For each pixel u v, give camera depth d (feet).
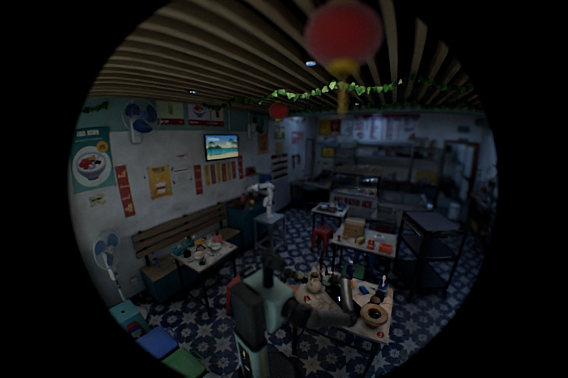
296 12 3.900
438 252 7.292
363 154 20.170
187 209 9.434
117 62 3.217
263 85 6.028
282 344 5.960
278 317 3.231
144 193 7.515
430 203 16.899
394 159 19.500
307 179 19.161
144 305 7.177
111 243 5.666
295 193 20.181
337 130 21.948
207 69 4.330
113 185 6.436
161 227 8.136
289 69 4.559
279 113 7.645
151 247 7.786
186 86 5.712
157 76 4.479
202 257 6.693
